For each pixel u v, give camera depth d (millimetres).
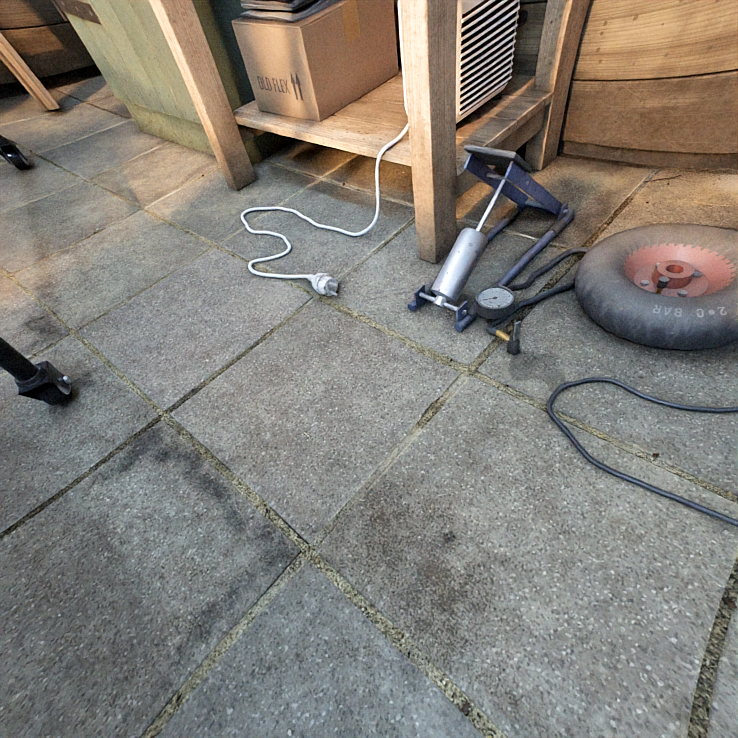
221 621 518
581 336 714
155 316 925
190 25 1018
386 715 441
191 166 1410
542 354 702
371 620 495
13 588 589
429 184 778
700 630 454
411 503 574
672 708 425
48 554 610
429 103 684
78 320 957
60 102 1998
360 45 1053
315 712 452
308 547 558
